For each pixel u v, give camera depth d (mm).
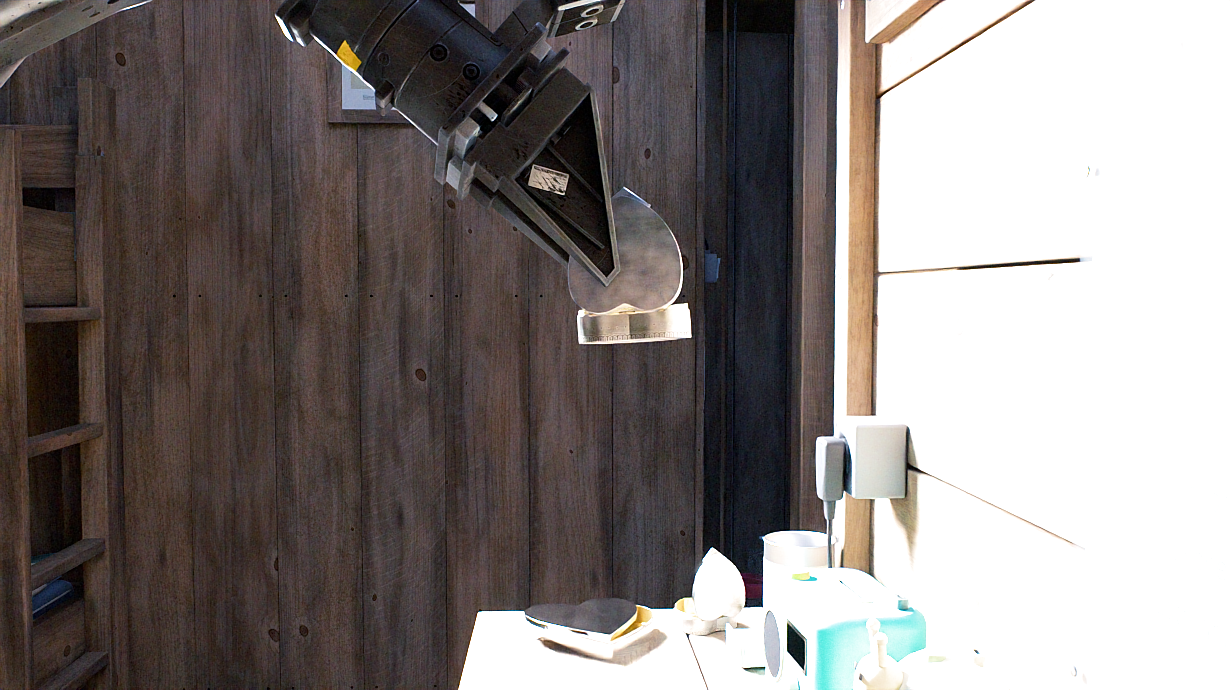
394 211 2508
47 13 486
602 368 2555
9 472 1881
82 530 2248
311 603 2545
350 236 2505
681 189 2544
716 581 1017
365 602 2552
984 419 770
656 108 2530
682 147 2538
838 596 801
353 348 2519
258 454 2520
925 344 894
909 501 935
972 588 792
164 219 2479
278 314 2505
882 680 645
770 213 3581
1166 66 535
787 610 806
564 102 516
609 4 549
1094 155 609
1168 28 533
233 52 2468
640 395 2564
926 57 888
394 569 2552
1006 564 731
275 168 2487
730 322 3580
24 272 2012
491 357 2539
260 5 2466
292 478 2527
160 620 2527
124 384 2493
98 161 2209
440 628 2566
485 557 2564
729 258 3568
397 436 2536
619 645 946
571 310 2544
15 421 1877
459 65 510
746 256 3576
